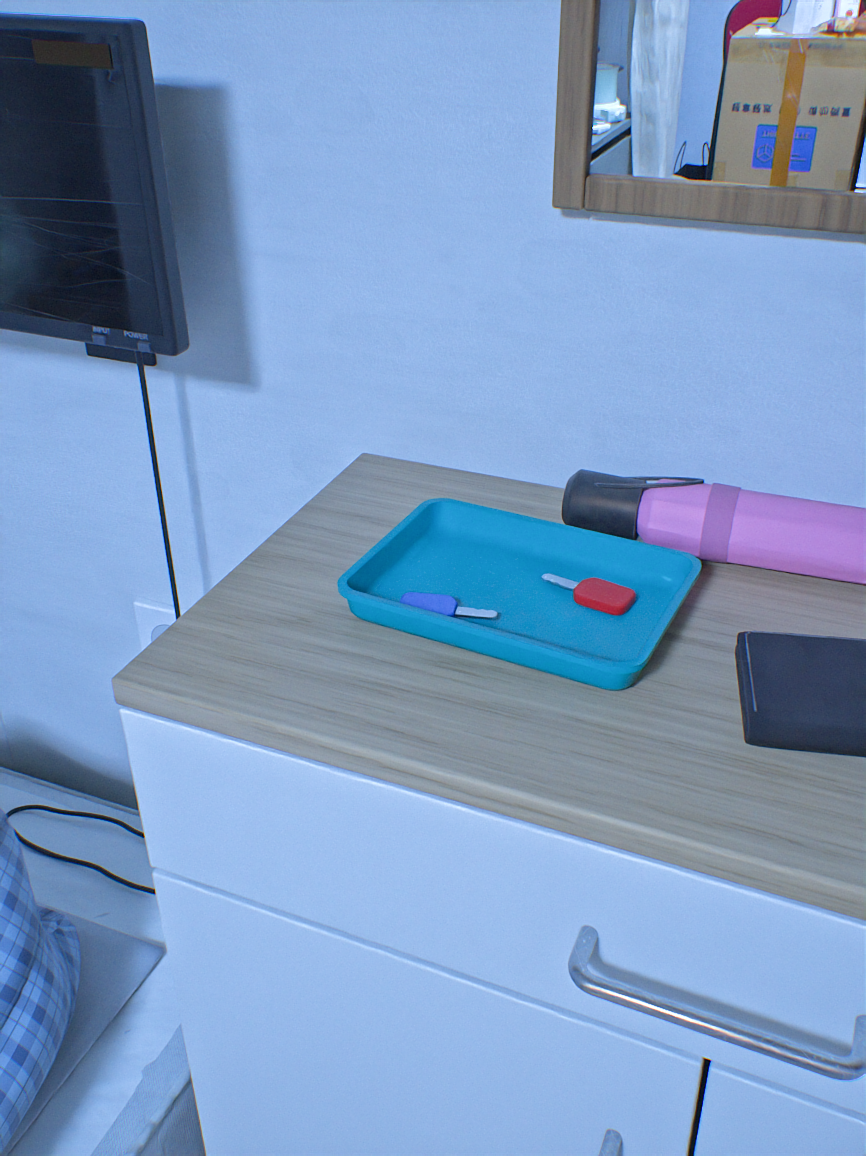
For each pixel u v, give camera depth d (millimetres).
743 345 761
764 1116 620
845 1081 582
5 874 918
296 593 739
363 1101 778
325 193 829
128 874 1164
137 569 1108
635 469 838
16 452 1095
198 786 680
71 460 1070
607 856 572
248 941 739
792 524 721
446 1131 754
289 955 728
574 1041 655
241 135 834
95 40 716
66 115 752
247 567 768
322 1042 762
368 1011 723
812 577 747
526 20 716
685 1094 638
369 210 822
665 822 555
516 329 821
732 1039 547
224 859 706
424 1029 708
